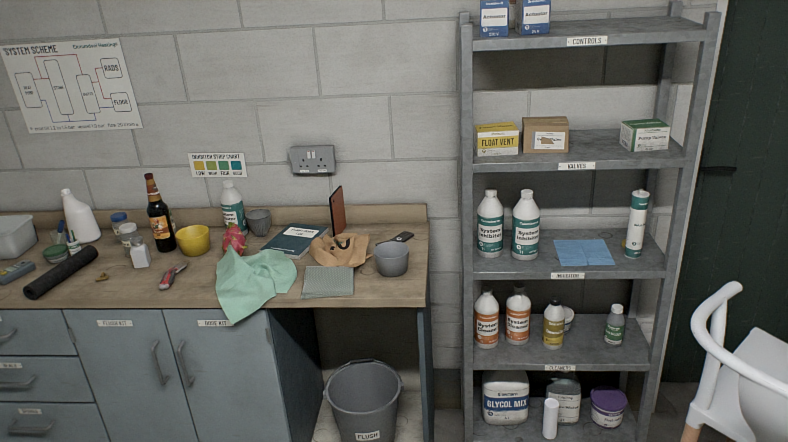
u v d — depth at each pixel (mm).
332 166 1967
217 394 1856
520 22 1533
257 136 1984
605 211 2006
